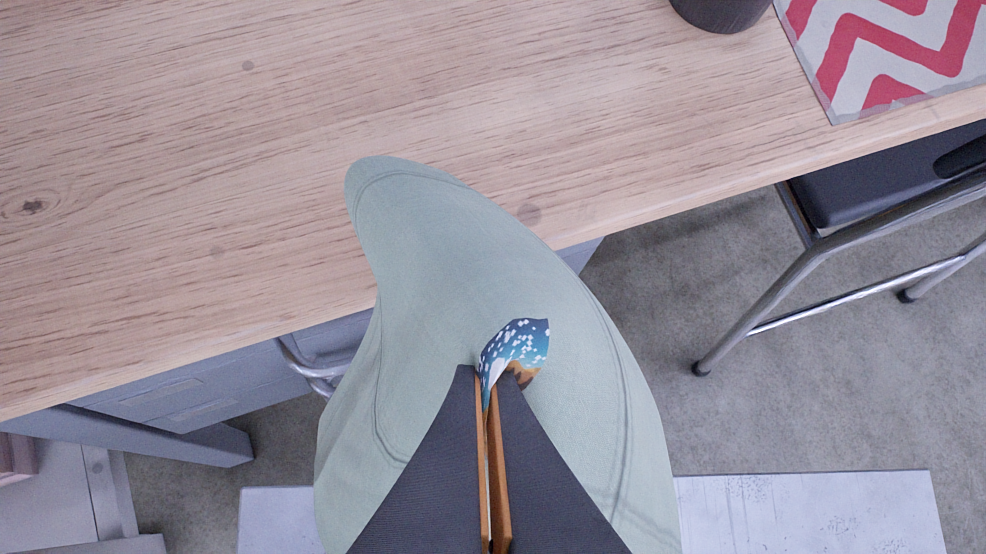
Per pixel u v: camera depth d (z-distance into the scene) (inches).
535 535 4.21
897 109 16.90
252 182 14.98
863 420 44.98
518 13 16.83
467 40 16.49
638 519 6.88
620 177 15.74
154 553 37.68
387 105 15.80
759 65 16.95
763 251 47.96
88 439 22.90
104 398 19.76
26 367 13.47
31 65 15.37
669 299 46.36
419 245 7.98
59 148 14.85
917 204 23.80
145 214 14.58
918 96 17.03
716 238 47.97
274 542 17.09
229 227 14.64
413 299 7.65
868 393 45.55
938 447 44.86
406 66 16.14
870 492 18.65
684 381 44.78
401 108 15.81
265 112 15.50
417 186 9.18
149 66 15.60
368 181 9.45
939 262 41.48
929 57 17.41
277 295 14.29
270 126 15.41
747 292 46.97
